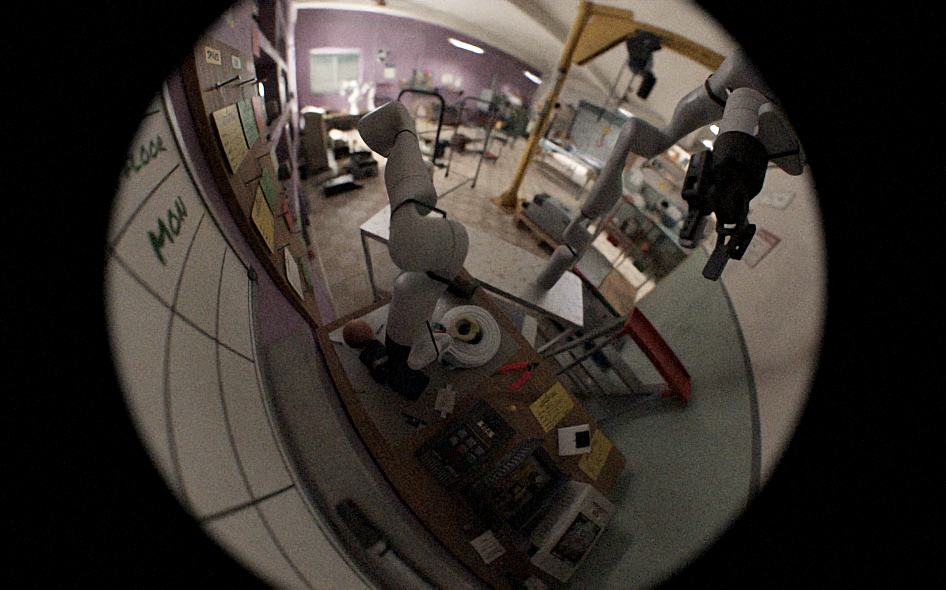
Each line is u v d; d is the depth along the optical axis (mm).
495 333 517
